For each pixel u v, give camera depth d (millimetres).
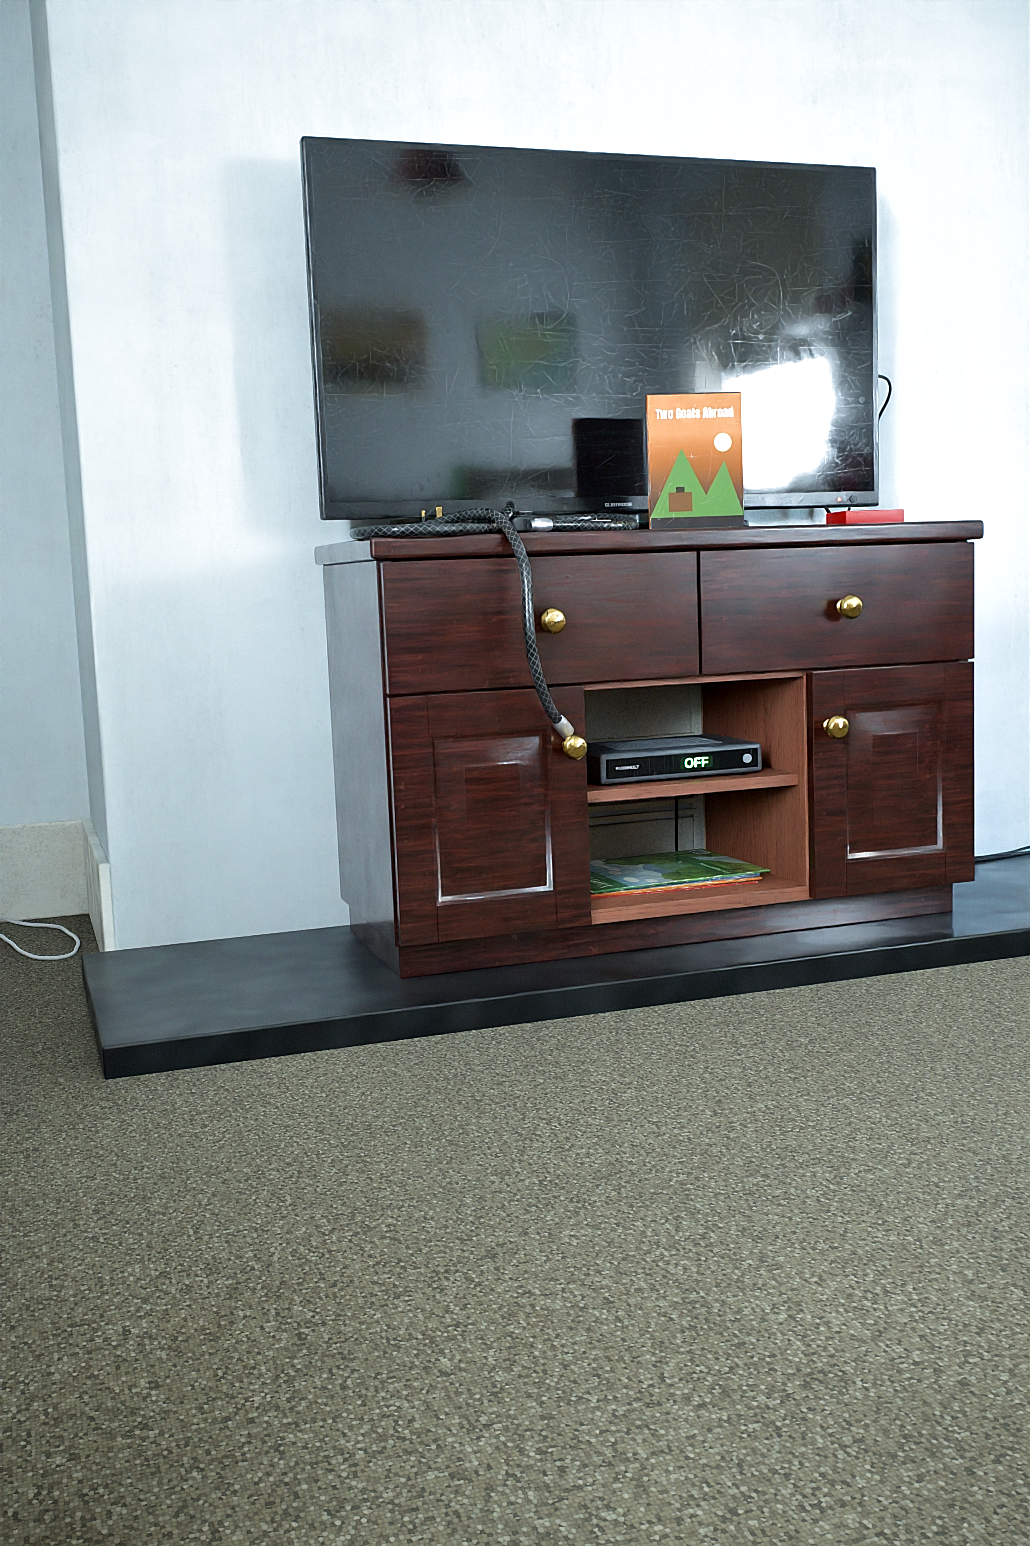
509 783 2018
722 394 2159
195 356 2221
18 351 2608
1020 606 2719
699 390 2340
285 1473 985
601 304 2275
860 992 2043
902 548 2168
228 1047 1840
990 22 2574
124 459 2205
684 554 2062
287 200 2239
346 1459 998
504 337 2233
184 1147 1569
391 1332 1165
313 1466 992
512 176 2211
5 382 2607
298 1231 1354
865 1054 1783
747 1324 1156
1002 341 2649
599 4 2356
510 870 2035
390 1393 1077
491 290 2220
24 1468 1002
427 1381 1092
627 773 2141
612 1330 1155
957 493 2653
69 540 2668
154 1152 1558
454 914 2013
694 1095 1666
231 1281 1261
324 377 2156
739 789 2171
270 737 2317
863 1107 1609
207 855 2306
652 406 2153
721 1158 1485
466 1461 991
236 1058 1844
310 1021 1869
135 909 2280
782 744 2239
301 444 2284
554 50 2341
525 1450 1001
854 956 2106
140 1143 1585
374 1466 989
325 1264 1286
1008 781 2752
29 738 2683
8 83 2558
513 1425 1031
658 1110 1624
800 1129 1553
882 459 2599
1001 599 2705
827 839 2180
